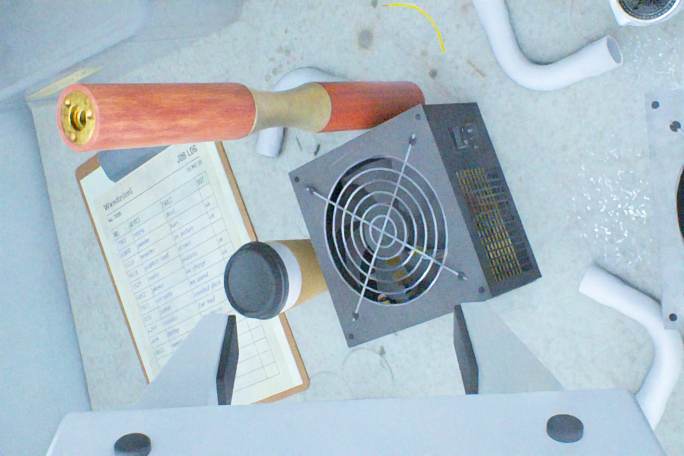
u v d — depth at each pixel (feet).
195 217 3.198
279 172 2.974
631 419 0.526
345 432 0.526
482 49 2.510
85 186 3.523
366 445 0.514
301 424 0.535
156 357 3.396
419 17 2.612
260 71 2.973
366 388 2.868
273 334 3.049
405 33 2.644
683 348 2.284
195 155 3.165
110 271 3.499
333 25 2.787
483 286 2.267
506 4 2.454
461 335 0.779
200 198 3.174
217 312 3.188
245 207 3.071
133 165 3.329
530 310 2.513
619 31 2.288
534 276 2.451
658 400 2.269
